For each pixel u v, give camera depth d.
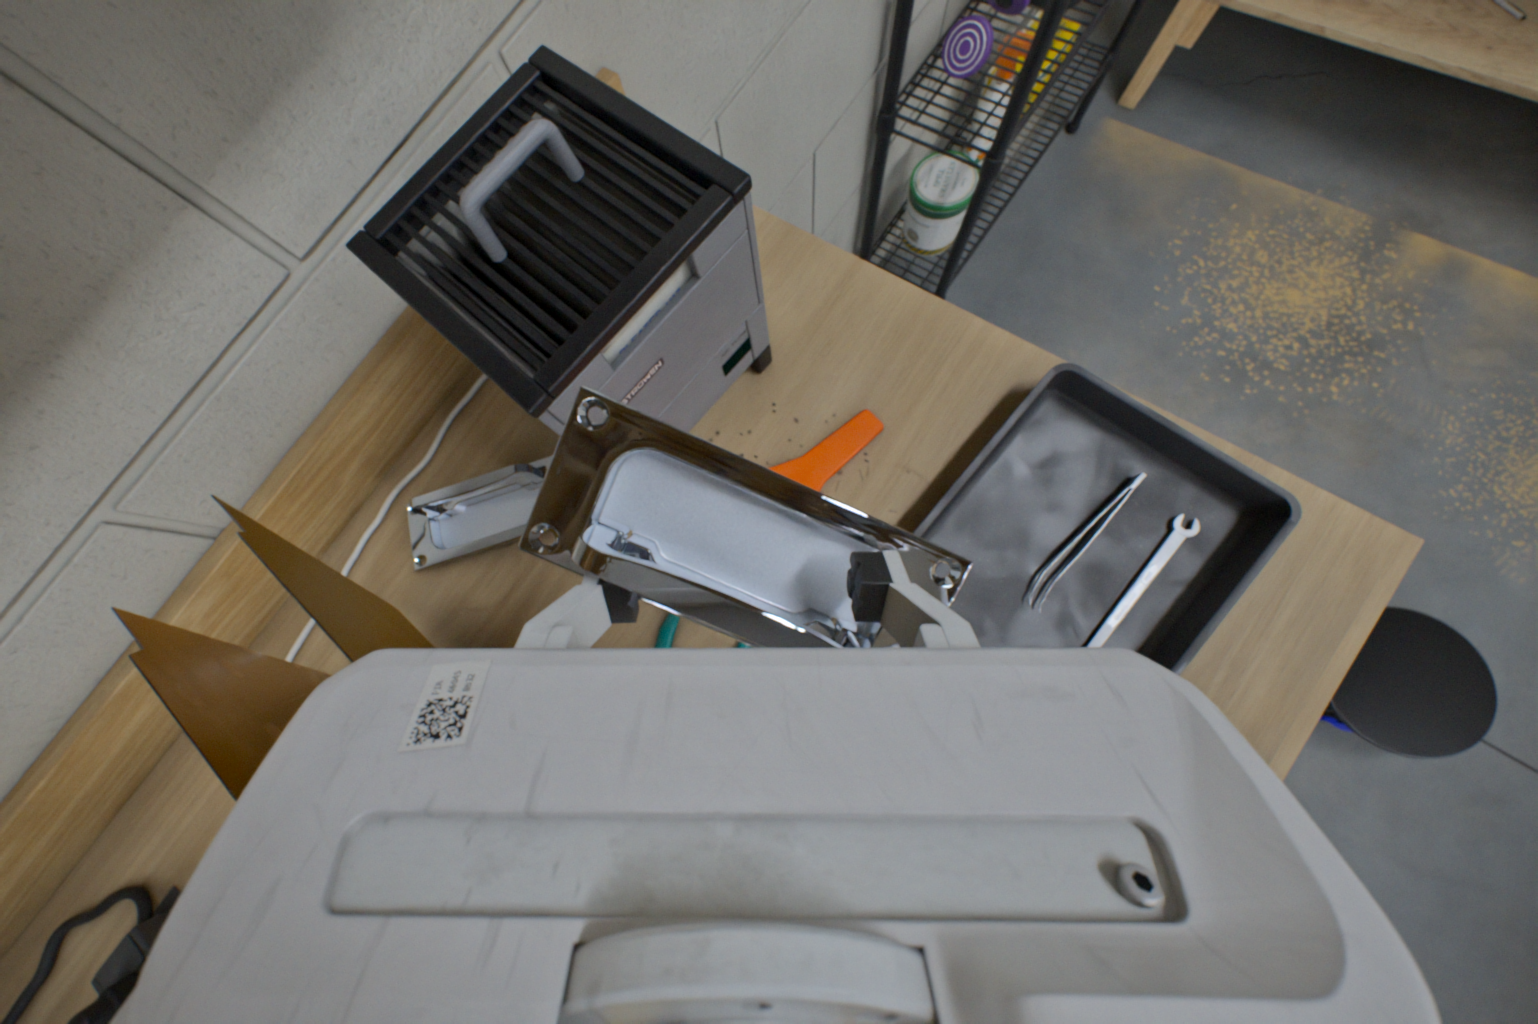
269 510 0.382
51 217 0.238
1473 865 0.958
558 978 0.072
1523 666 1.007
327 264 0.339
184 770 0.422
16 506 0.283
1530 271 1.147
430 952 0.075
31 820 0.369
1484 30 1.003
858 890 0.082
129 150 0.248
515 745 0.100
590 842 0.088
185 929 0.078
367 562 0.436
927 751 0.098
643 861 0.086
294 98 0.281
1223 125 1.322
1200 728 0.098
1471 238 1.179
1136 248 1.291
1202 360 1.213
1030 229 1.343
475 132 0.275
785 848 0.087
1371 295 1.186
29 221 0.234
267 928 0.077
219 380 0.330
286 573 0.238
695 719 0.104
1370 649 0.957
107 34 0.223
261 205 0.295
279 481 0.381
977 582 0.358
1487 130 1.222
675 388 0.325
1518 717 0.992
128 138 0.245
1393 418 1.128
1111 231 1.310
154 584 0.364
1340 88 1.296
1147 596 0.340
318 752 0.100
